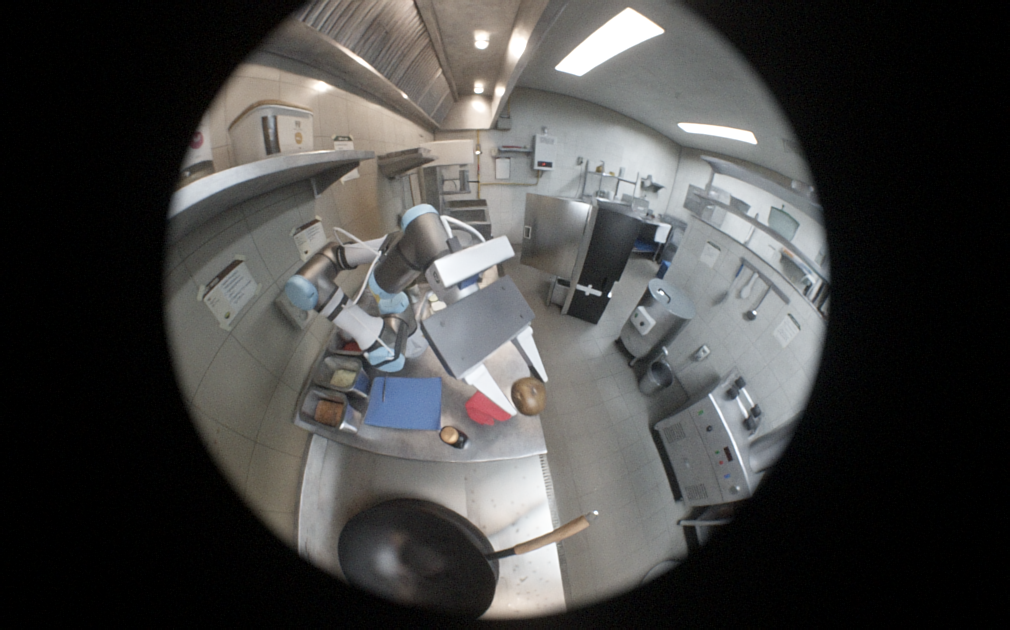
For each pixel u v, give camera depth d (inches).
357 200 27.20
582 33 18.76
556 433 36.59
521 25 13.36
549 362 54.95
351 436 11.62
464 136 81.67
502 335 8.55
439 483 10.90
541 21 7.47
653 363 42.25
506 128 77.22
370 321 13.52
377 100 24.71
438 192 65.58
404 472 11.20
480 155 89.34
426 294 30.11
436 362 20.80
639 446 28.57
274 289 11.02
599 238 50.38
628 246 46.48
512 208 110.84
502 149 84.39
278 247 11.49
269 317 10.00
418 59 22.07
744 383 12.89
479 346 7.85
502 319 8.90
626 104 57.21
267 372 8.22
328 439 11.45
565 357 56.15
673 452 20.07
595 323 67.16
